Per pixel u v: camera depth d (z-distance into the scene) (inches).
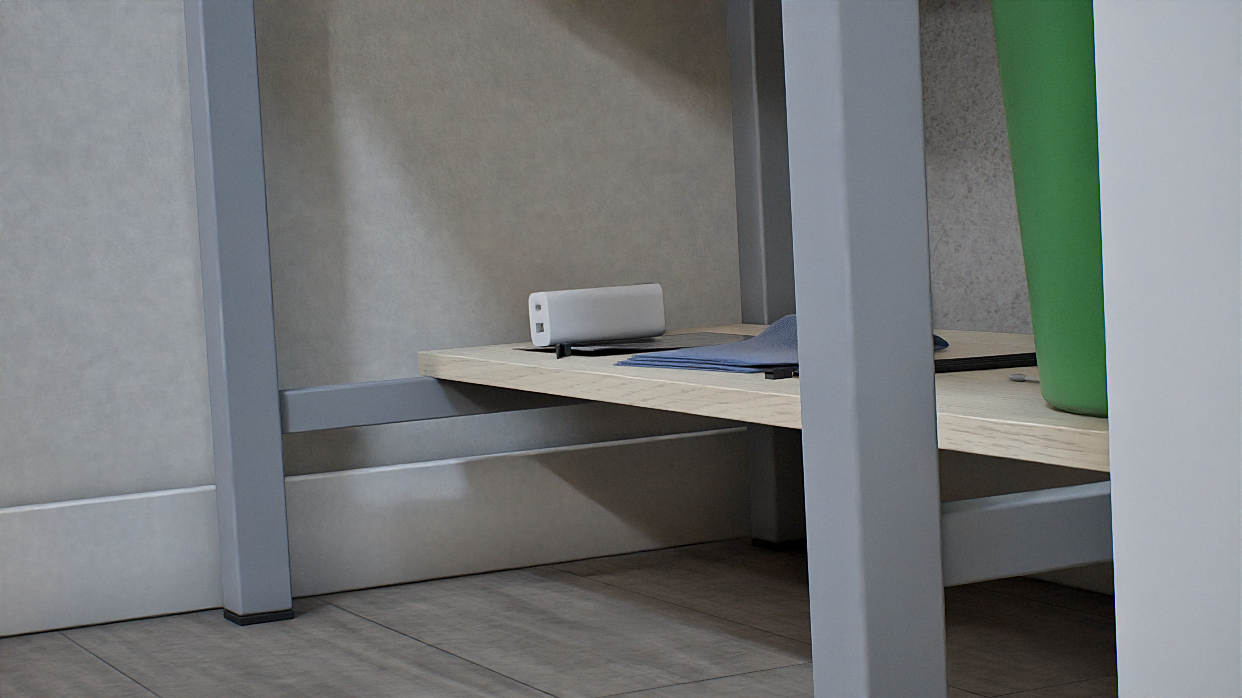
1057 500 37.16
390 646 60.07
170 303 66.32
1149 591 33.02
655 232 73.24
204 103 62.99
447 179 69.98
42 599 64.50
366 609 65.55
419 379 66.47
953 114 67.19
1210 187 31.19
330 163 68.29
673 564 70.37
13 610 64.15
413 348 69.73
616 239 72.63
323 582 68.20
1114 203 33.00
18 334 64.42
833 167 34.85
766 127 70.80
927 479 35.62
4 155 64.03
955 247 67.64
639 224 72.97
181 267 66.41
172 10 65.96
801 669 54.73
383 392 65.92
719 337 66.76
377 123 68.89
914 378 35.43
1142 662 33.28
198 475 66.92
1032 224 42.50
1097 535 37.54
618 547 72.53
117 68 65.33
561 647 58.78
